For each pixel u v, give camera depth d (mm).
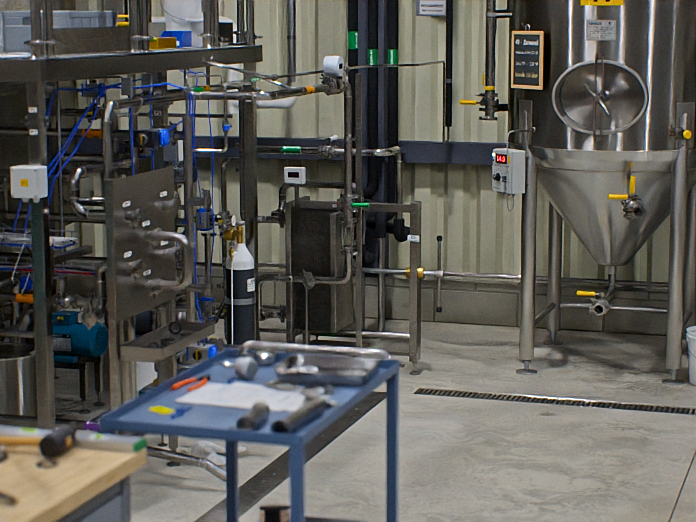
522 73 7818
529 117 7839
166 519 5784
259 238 9765
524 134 7879
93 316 5890
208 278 6562
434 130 9344
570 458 6551
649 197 7826
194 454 6475
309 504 5954
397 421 4526
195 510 5886
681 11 7539
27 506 3361
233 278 7731
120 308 5892
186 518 5794
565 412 7292
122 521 3781
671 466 6434
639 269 9111
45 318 5847
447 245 9402
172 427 3826
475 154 9151
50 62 5737
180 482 6233
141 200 6021
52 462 3685
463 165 9300
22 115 8467
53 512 3376
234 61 7414
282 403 4121
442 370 8137
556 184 7919
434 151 9223
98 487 3574
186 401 4144
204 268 9785
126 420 3863
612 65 7684
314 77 9542
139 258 6028
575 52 7603
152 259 6140
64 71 5841
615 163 7646
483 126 9227
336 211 8026
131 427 3860
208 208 6527
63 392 7691
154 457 6579
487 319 9275
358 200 7816
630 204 7580
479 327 9223
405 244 9523
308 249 8016
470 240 9395
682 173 7667
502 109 8421
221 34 7784
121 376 6178
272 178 9687
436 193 9412
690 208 8404
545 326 9174
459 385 7815
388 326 9257
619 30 7517
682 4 7535
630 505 5934
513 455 6597
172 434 3829
